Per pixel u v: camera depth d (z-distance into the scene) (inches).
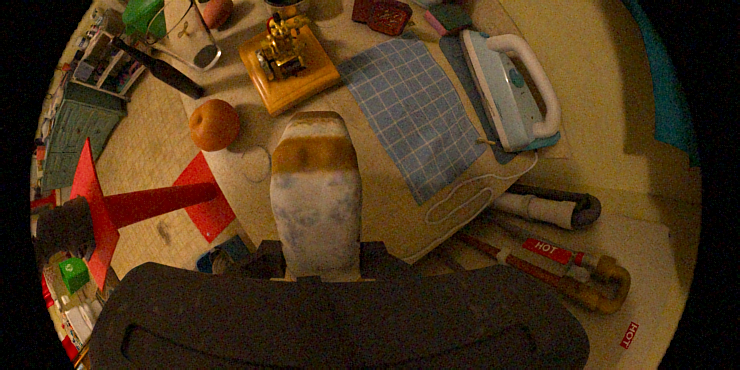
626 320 2.44
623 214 6.57
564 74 9.01
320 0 10.69
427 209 14.10
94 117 17.22
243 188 11.64
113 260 34.40
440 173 13.93
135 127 33.78
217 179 11.20
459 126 13.83
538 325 1.97
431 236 14.42
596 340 3.36
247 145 11.37
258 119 11.30
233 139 10.02
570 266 6.11
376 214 13.44
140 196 17.74
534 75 9.00
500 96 11.89
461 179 14.37
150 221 38.81
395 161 13.20
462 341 2.02
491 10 10.36
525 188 15.26
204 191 37.14
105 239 8.53
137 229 37.57
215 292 2.32
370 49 11.94
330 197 3.07
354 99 12.29
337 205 3.14
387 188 13.38
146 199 18.89
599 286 5.21
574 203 9.09
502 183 15.26
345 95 12.15
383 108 12.65
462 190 14.50
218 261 34.48
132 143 34.20
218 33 9.53
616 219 6.63
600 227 7.56
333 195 3.07
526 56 8.61
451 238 19.58
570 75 8.53
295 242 3.26
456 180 14.30
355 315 2.43
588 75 6.93
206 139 8.38
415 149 13.33
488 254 13.72
